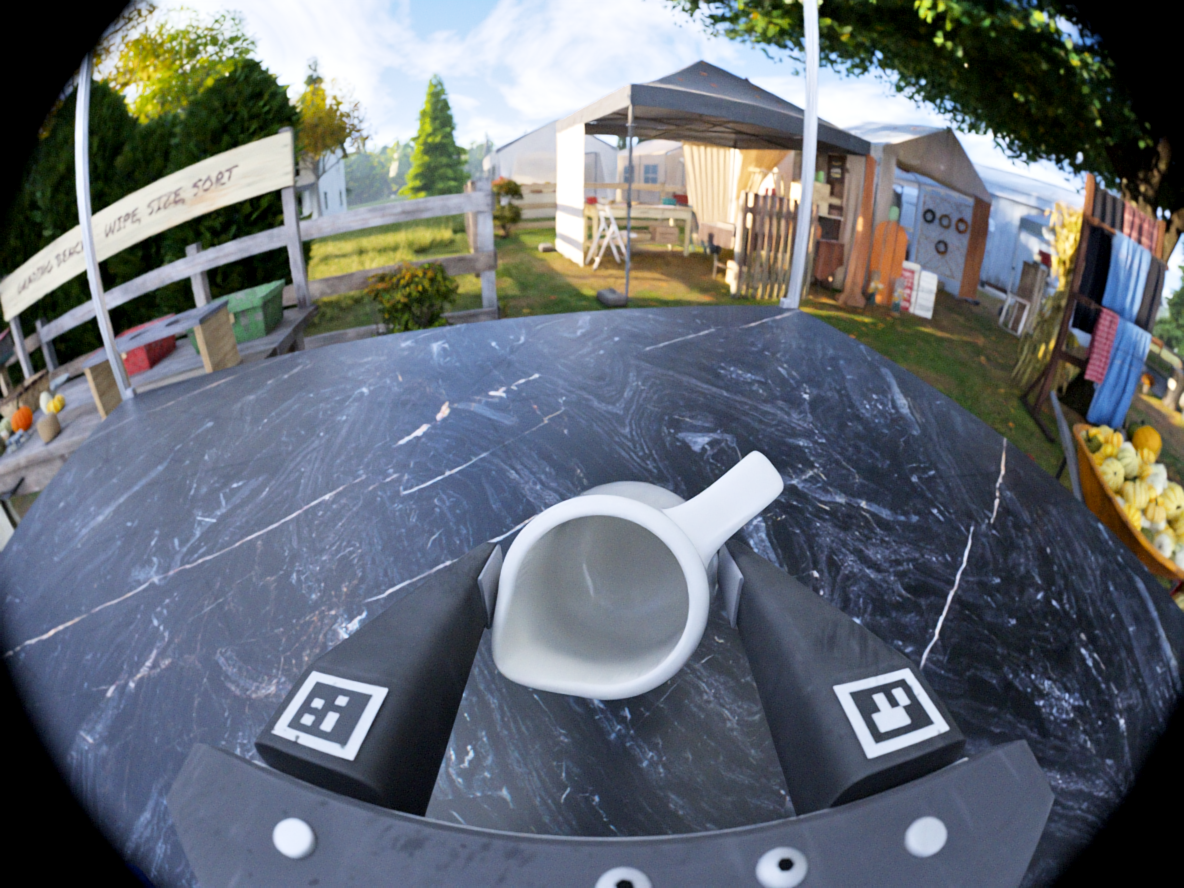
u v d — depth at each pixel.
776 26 2.941
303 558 0.300
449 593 0.098
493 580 0.119
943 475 0.403
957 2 1.335
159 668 0.180
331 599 0.271
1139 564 0.229
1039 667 0.189
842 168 4.252
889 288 4.802
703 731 0.208
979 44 1.516
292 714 0.052
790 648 0.076
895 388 0.589
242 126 2.433
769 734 0.202
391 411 0.501
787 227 4.040
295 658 0.224
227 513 0.332
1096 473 0.817
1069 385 2.879
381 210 2.537
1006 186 8.076
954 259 6.517
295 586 0.275
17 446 0.479
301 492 0.368
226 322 0.781
